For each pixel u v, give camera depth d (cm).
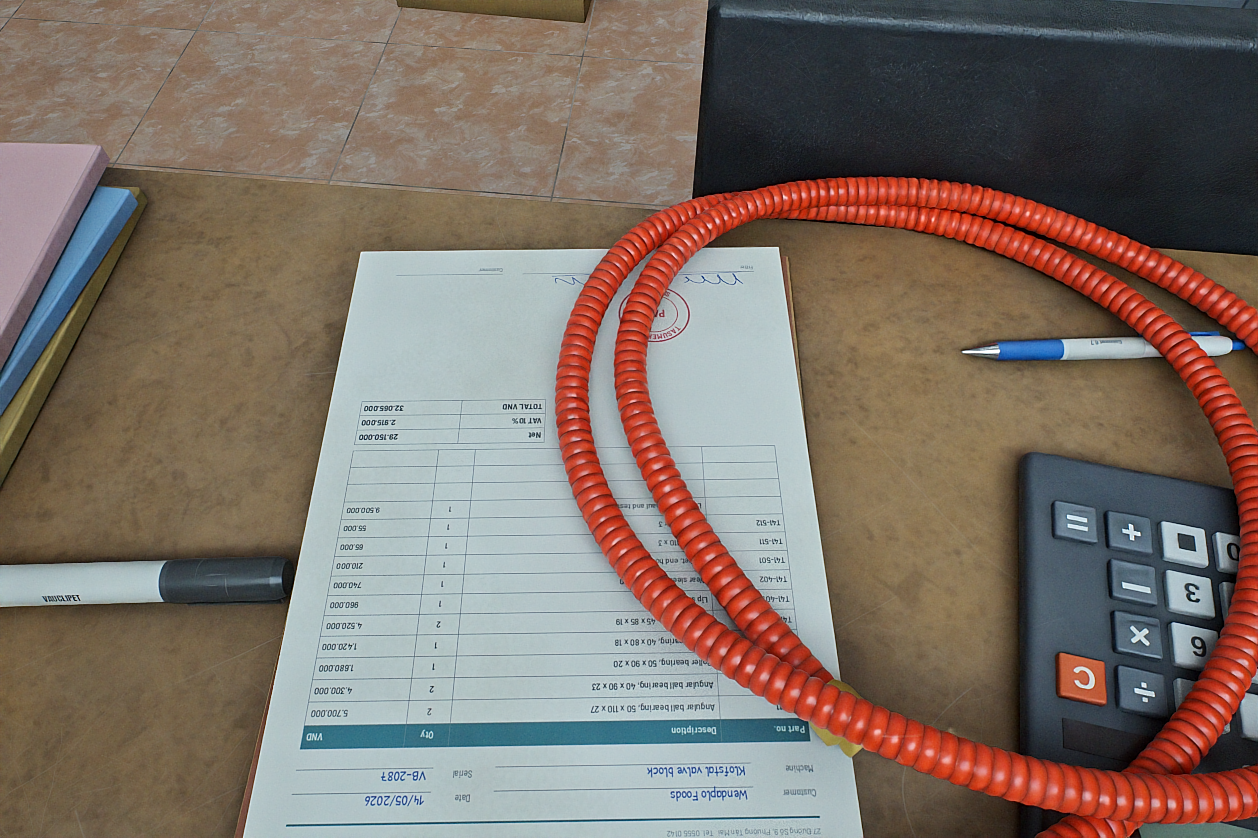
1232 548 36.6
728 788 31.0
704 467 37.9
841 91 44.2
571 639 33.8
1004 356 43.6
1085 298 46.5
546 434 38.8
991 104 43.9
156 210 49.9
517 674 33.1
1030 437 41.8
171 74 174.9
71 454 41.3
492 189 157.4
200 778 33.6
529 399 39.8
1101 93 42.9
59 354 43.5
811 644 33.7
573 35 181.8
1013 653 36.2
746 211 44.9
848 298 46.5
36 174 46.3
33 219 44.6
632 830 30.2
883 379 43.6
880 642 36.5
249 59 177.5
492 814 30.5
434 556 35.7
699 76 174.6
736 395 39.9
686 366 40.8
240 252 48.2
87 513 39.7
